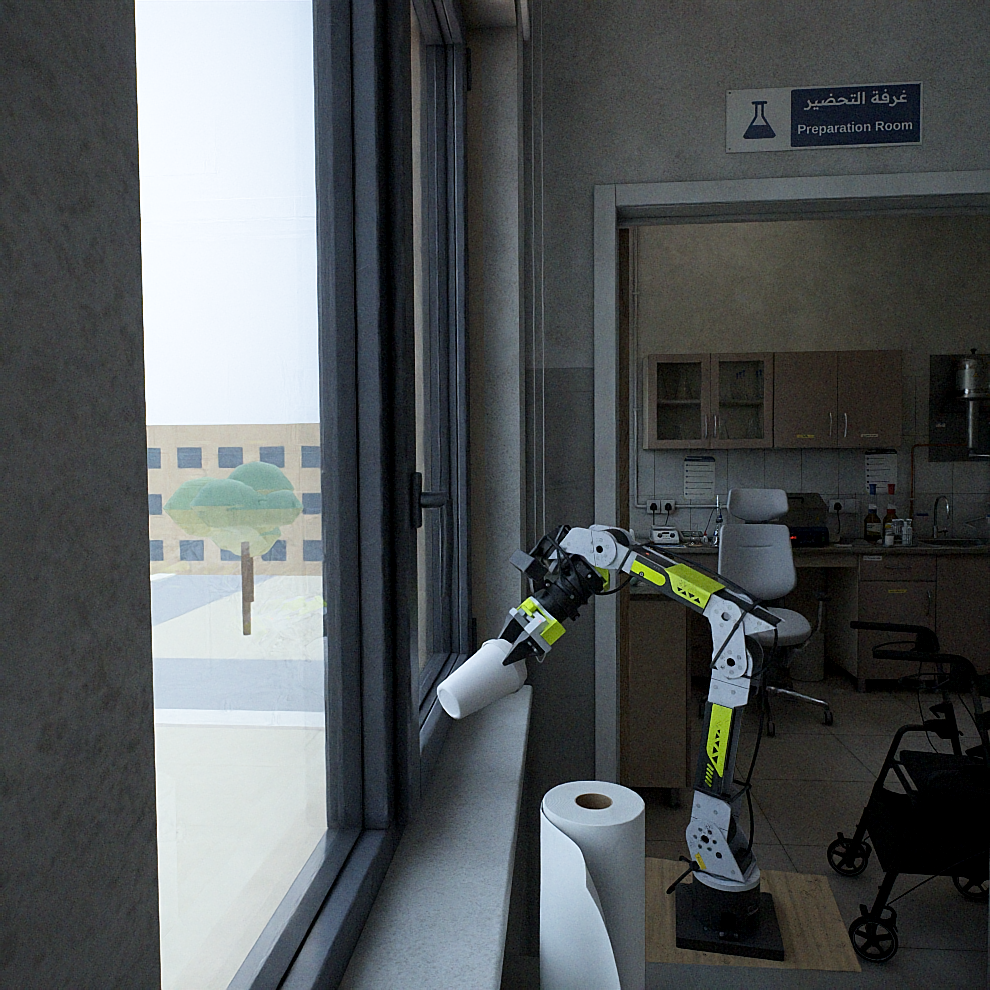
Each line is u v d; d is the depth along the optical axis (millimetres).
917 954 2235
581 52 1897
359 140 876
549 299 1928
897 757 3706
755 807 3186
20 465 120
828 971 891
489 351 1647
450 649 1542
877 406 4923
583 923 766
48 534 127
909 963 2195
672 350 5330
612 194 1893
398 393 923
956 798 2204
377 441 889
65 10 132
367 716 904
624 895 789
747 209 1919
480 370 1650
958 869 2192
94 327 140
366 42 871
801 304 5246
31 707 123
